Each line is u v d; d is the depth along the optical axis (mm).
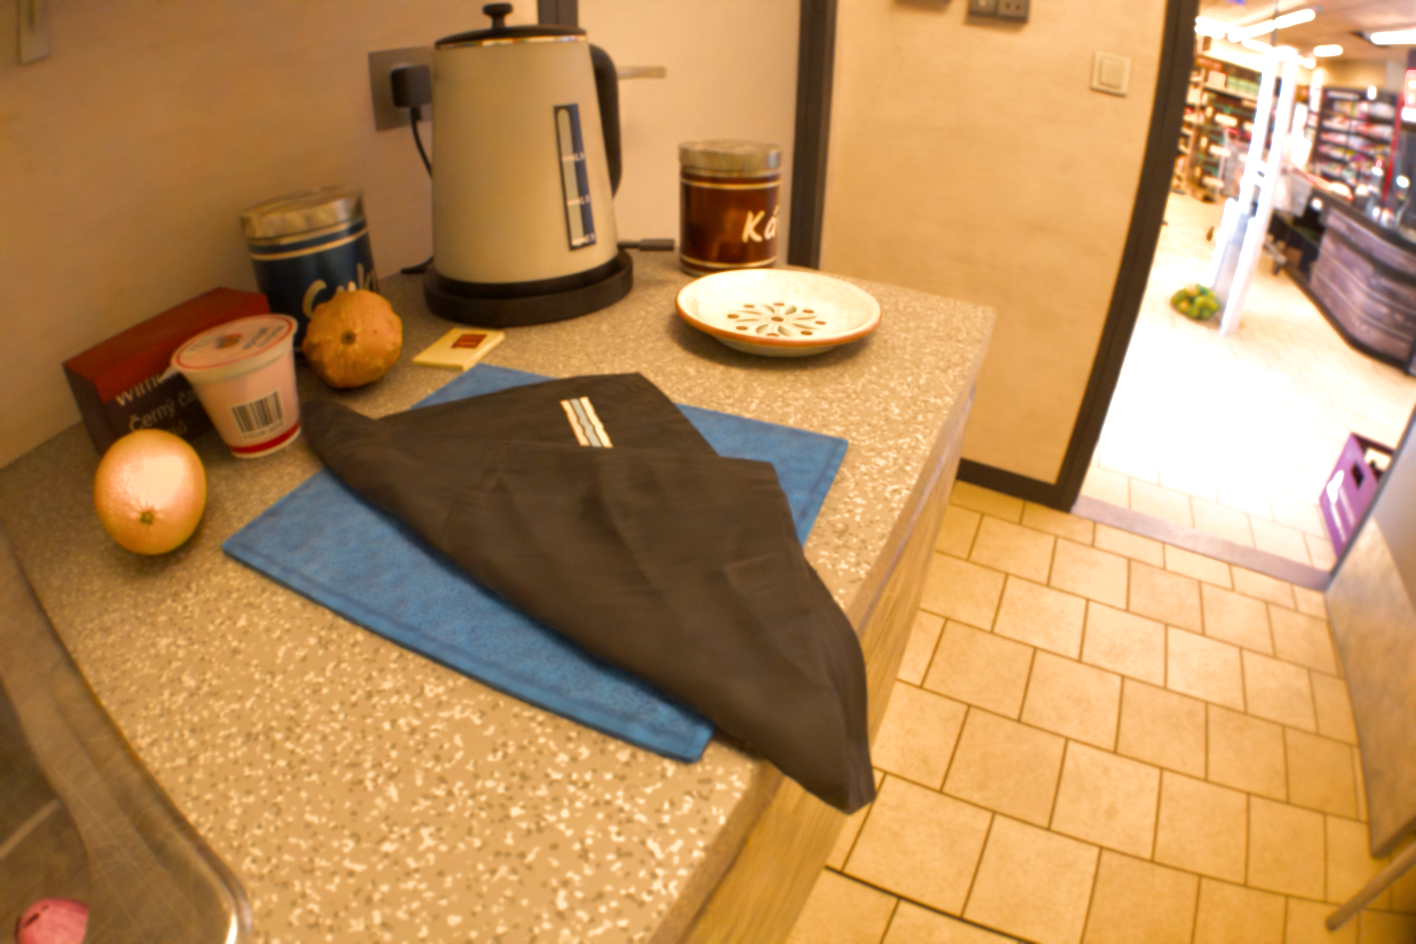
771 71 1314
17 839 271
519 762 209
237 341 335
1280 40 8180
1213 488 1890
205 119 416
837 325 495
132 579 266
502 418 381
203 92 405
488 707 227
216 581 271
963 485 1898
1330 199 3593
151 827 165
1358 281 3104
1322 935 720
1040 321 1582
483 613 258
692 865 181
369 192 581
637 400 399
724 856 211
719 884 230
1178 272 4058
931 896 943
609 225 536
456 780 201
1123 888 909
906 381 440
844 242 1740
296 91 476
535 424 375
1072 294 1508
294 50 458
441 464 332
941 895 943
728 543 290
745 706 214
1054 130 1342
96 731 191
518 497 313
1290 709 1166
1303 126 5583
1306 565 1557
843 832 1050
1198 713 1197
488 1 611
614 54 890
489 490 315
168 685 219
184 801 180
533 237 487
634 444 359
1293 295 3977
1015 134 1392
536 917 165
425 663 242
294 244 408
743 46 1186
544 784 202
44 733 185
